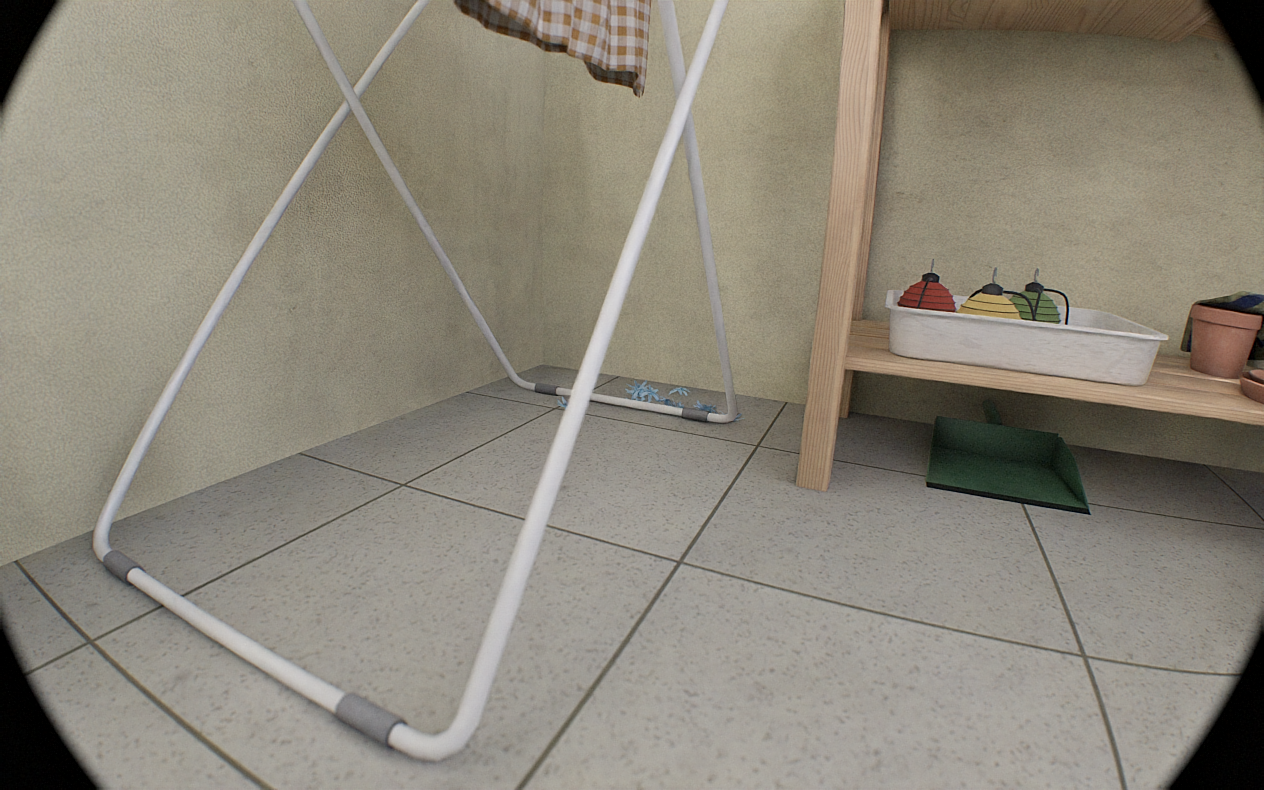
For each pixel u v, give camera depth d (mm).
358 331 960
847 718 431
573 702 442
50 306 548
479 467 865
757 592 593
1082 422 1041
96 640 442
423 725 409
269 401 824
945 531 726
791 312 1226
